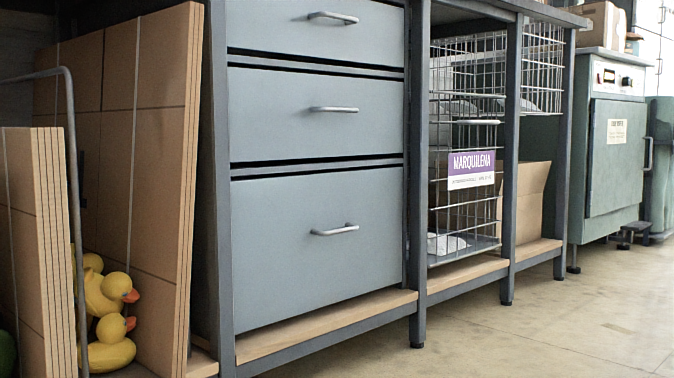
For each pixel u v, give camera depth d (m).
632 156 2.153
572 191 1.901
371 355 1.252
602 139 1.913
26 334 0.763
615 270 1.980
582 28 1.923
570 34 1.756
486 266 1.492
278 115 0.980
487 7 1.394
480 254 1.633
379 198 1.195
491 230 1.661
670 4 3.231
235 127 0.918
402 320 1.478
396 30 1.193
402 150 1.239
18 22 1.298
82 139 1.062
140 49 0.891
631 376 1.140
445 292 1.355
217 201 0.864
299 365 1.201
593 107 1.848
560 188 1.819
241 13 0.909
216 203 0.863
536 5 1.495
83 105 1.061
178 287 0.803
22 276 0.754
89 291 0.850
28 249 0.724
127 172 0.920
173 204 0.809
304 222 1.044
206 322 0.977
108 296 0.848
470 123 1.323
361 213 1.157
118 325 0.846
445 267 1.484
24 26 1.307
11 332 0.819
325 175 1.074
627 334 1.366
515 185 1.561
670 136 2.353
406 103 1.238
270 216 0.985
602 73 1.909
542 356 1.241
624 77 2.047
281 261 1.011
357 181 1.141
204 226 0.955
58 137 0.700
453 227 1.759
